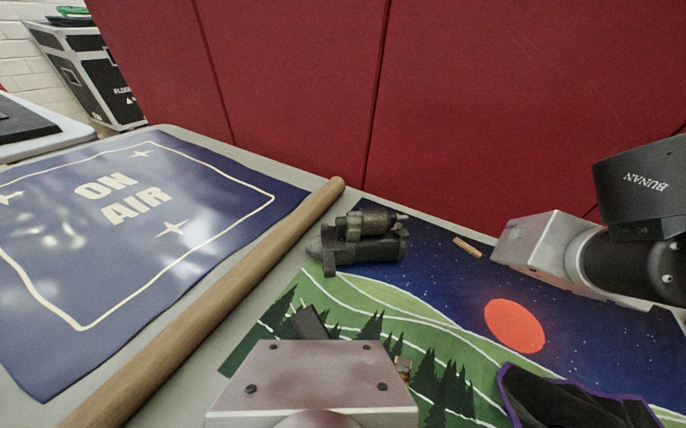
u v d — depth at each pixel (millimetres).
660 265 142
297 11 542
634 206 147
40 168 620
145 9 719
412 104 559
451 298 449
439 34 459
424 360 364
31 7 1734
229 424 107
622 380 370
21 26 1727
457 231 594
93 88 1852
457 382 347
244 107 791
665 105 391
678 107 386
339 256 431
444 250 540
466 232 594
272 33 598
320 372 146
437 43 469
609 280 174
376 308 420
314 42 568
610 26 366
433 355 371
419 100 547
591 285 195
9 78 1765
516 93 464
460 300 448
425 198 705
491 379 354
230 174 682
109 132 2359
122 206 545
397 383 138
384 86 561
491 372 361
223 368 332
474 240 574
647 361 396
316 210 538
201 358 339
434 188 671
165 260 448
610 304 474
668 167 134
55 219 499
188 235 501
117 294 394
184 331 318
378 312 415
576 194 527
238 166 716
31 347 328
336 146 727
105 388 264
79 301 381
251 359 158
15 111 792
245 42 645
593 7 362
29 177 584
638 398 351
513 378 348
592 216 541
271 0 551
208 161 721
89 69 1797
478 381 350
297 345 184
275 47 617
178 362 312
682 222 135
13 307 364
